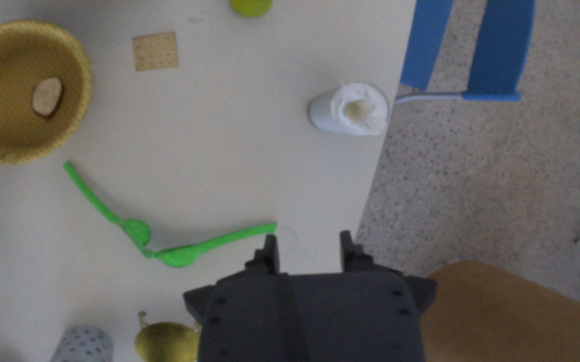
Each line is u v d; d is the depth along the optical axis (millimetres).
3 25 445
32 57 541
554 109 1587
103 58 575
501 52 767
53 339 616
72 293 615
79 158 590
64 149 582
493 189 1549
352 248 261
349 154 689
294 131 662
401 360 142
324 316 175
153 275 643
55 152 580
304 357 132
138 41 580
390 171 1422
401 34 680
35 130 562
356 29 660
